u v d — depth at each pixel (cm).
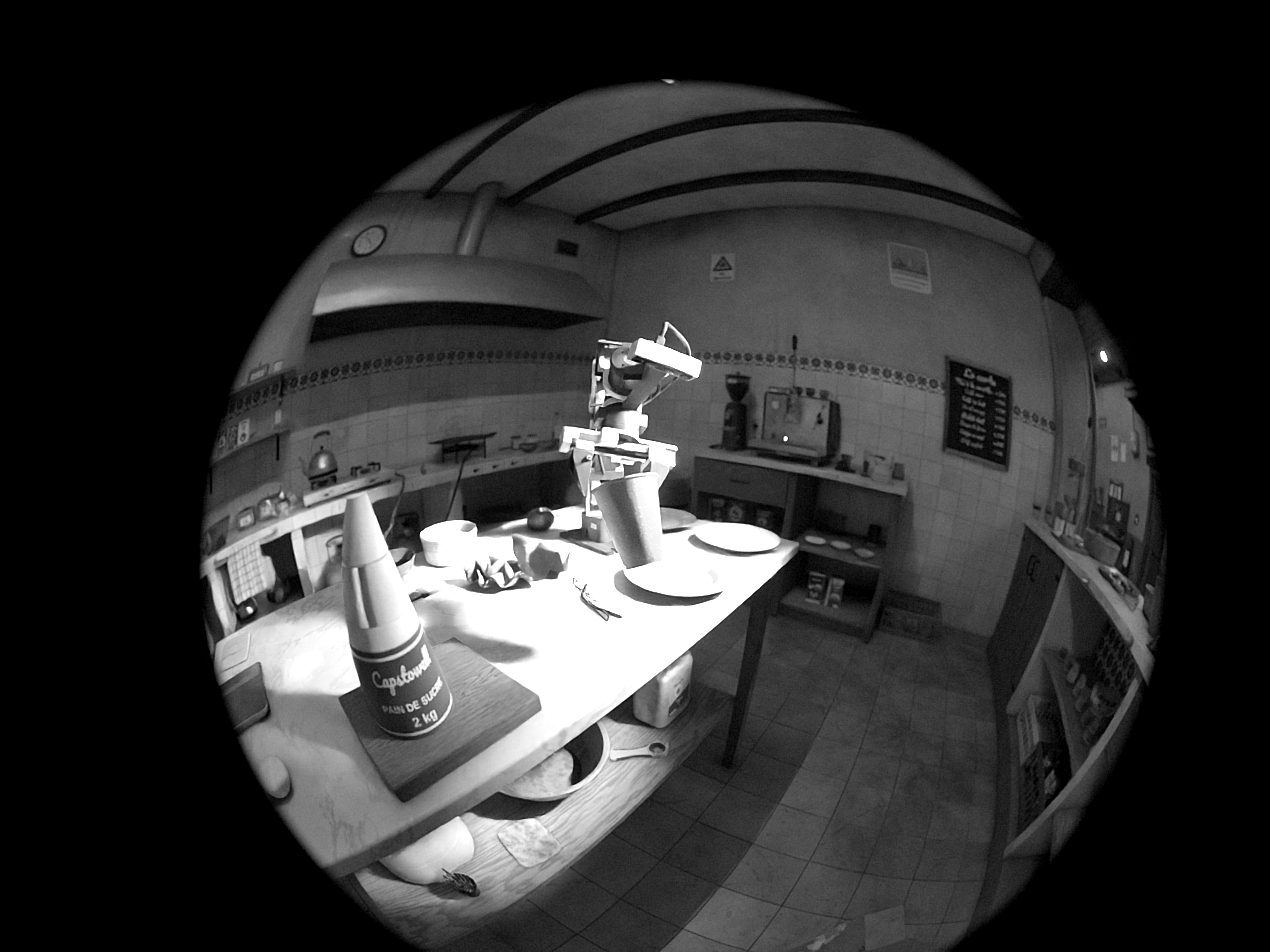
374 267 91.1
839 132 67.4
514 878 51.6
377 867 35.7
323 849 10.4
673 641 56.8
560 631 56.7
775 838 96.7
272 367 75.1
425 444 201.5
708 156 126.6
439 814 24.1
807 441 222.3
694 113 73.4
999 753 108.8
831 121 54.6
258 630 34.5
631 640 56.3
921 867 70.8
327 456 120.3
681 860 89.0
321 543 147.6
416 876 37.2
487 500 257.7
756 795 115.7
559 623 58.8
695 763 130.3
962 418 185.5
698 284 250.3
